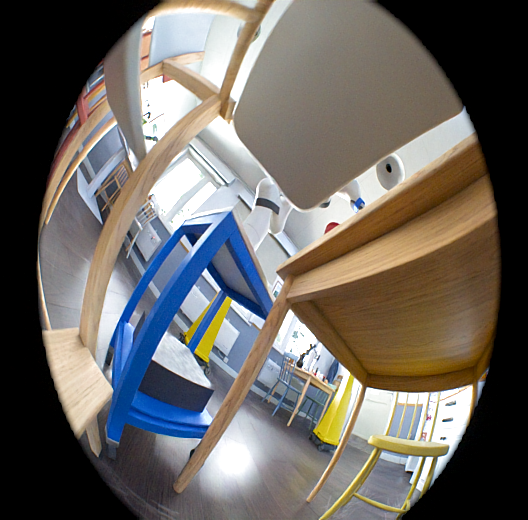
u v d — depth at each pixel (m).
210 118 0.164
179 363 0.332
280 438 0.938
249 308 0.587
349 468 0.570
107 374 0.175
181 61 0.121
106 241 0.078
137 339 0.157
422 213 0.098
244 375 0.282
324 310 0.417
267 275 2.714
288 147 0.190
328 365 3.076
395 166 0.708
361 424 1.523
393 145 0.091
